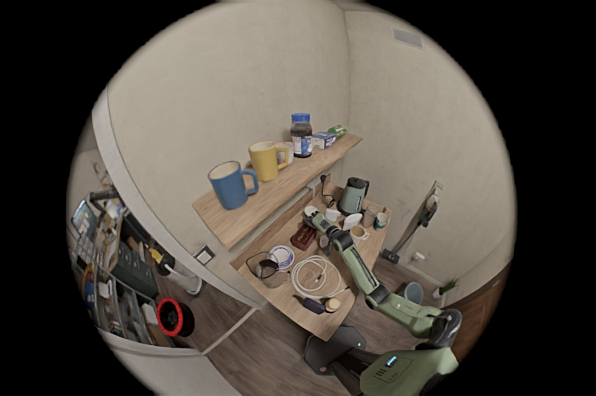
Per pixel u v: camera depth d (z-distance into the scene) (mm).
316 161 490
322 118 695
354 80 674
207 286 1409
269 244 794
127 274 746
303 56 350
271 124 473
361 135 980
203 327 1041
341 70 570
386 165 990
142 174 208
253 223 317
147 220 251
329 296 570
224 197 310
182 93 186
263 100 386
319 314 492
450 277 862
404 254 1328
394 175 987
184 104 211
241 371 727
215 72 209
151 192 249
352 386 243
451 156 499
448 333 83
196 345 856
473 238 517
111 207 1263
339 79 611
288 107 484
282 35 218
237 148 420
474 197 430
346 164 1261
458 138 371
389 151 898
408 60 264
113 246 707
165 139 224
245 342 986
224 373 670
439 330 115
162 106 166
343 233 568
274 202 350
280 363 831
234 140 396
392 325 940
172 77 132
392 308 325
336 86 630
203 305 1234
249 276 665
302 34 248
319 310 426
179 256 380
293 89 443
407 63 292
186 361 487
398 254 1398
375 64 466
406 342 725
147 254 1658
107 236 764
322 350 765
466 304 378
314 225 671
